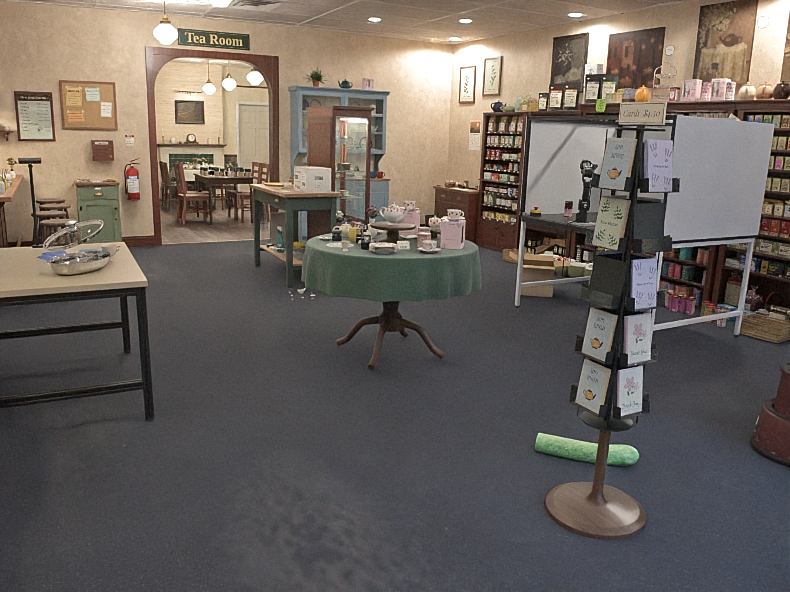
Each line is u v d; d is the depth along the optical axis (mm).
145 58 7696
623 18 6781
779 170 5165
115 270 3294
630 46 6693
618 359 2522
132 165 7802
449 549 2330
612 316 2308
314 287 4003
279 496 2638
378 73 9173
